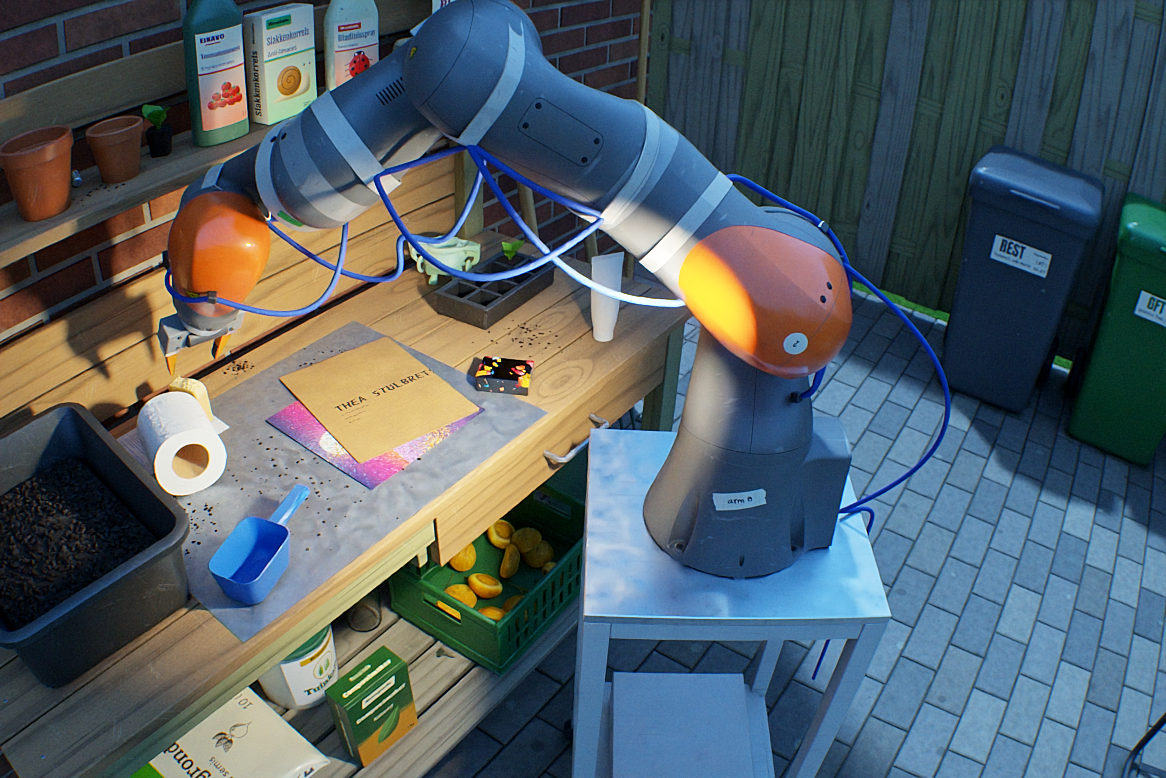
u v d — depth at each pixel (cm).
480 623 159.6
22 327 109.5
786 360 89.1
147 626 89.6
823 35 321.9
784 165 361.4
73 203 96.9
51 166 89.5
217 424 125.8
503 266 165.6
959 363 295.2
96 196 98.8
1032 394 304.5
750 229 86.5
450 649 171.5
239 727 140.4
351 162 84.7
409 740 151.2
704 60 358.9
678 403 290.2
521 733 179.3
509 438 127.4
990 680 190.6
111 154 99.6
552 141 80.2
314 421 127.7
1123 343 249.4
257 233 92.9
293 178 85.6
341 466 119.3
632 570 108.7
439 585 184.9
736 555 106.9
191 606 95.0
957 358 294.8
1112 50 252.5
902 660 198.0
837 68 323.5
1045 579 220.4
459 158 176.0
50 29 95.7
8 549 89.1
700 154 89.0
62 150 90.0
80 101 101.7
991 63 286.9
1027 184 248.6
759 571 107.8
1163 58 240.5
